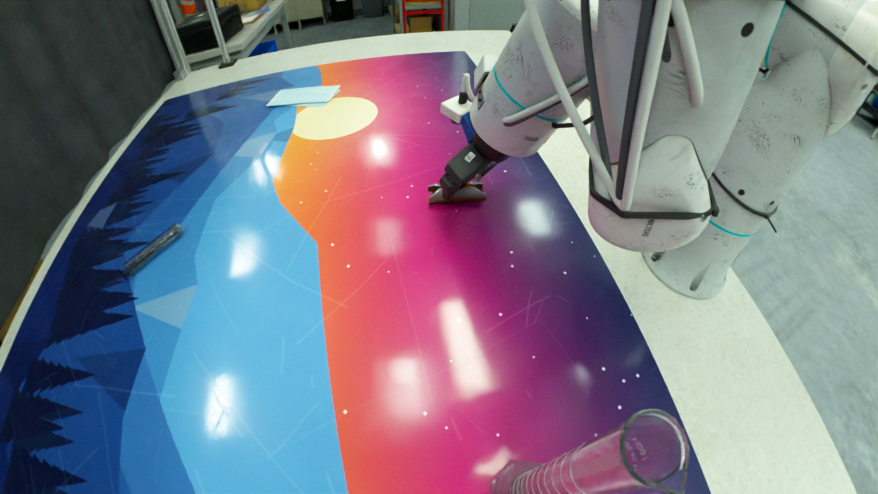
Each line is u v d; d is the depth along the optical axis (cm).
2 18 34.6
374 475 31.6
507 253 49.7
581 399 36.3
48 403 32.1
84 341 38.8
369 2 441.1
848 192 218.5
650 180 20.6
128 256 49.5
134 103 83.4
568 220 54.0
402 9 284.2
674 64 14.3
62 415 31.5
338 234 52.0
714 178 34.9
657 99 16.6
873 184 234.5
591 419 34.8
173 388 36.0
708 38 12.3
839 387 111.8
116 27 69.7
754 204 32.4
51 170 52.3
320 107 78.7
